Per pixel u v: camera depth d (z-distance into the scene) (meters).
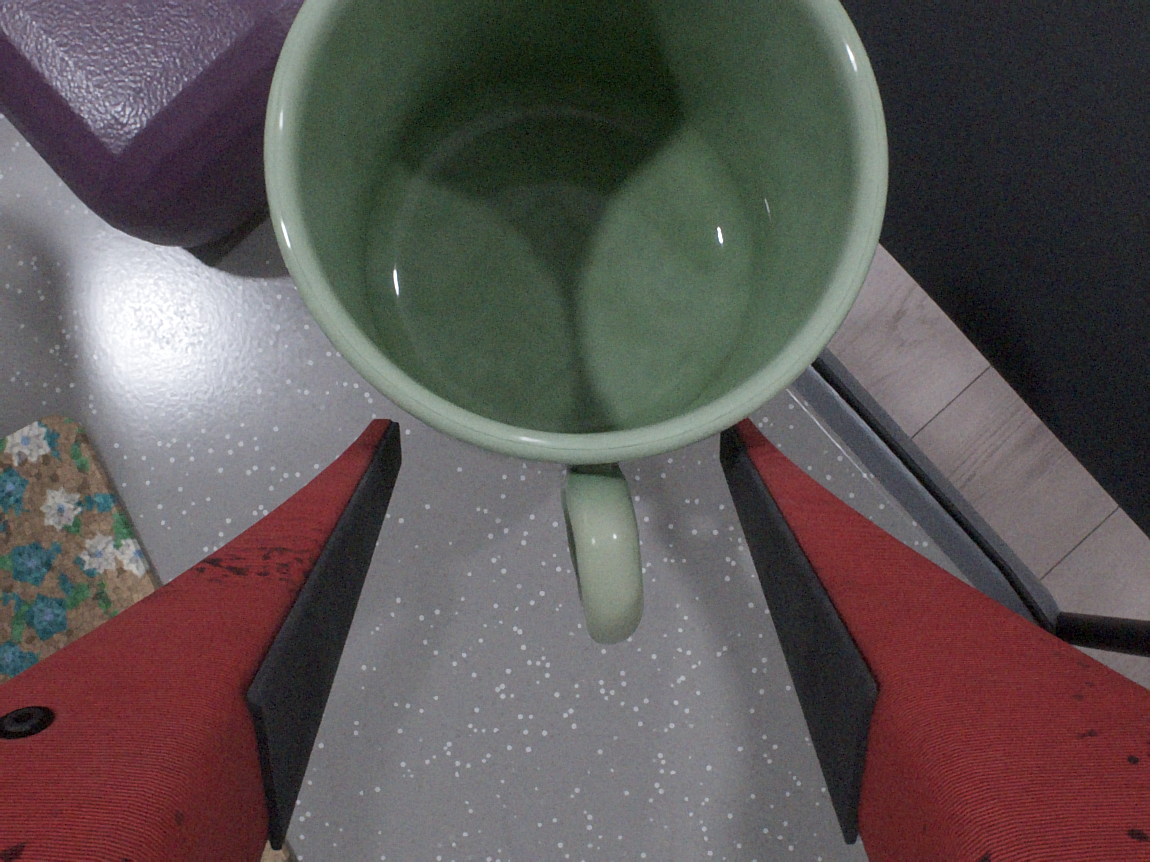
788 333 0.149
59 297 0.277
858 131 0.144
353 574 0.130
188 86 0.222
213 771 0.081
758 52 0.166
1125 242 0.249
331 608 0.117
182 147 0.226
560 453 0.138
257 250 0.276
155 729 0.081
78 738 0.080
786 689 0.269
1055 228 0.267
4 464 0.272
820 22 0.145
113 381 0.276
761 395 0.140
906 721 0.084
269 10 0.222
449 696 0.271
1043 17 0.222
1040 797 0.072
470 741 0.270
